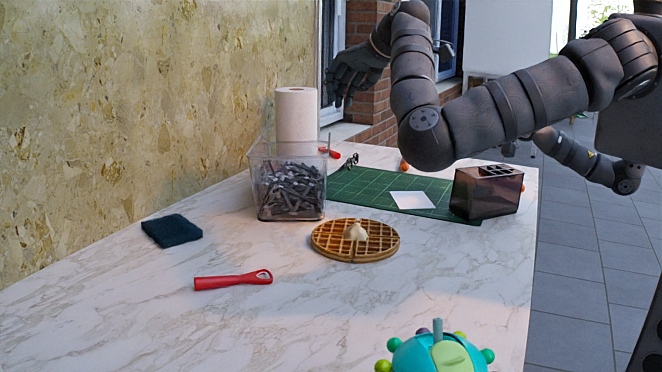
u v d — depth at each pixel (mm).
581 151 917
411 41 629
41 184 753
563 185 3687
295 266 835
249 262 844
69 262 806
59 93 759
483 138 523
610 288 2121
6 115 664
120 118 908
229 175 1303
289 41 1483
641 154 589
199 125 1148
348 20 2465
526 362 1641
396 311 705
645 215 3058
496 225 1020
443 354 370
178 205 1097
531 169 1448
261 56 1351
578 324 1852
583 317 1900
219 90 1198
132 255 849
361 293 753
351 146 1659
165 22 973
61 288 719
